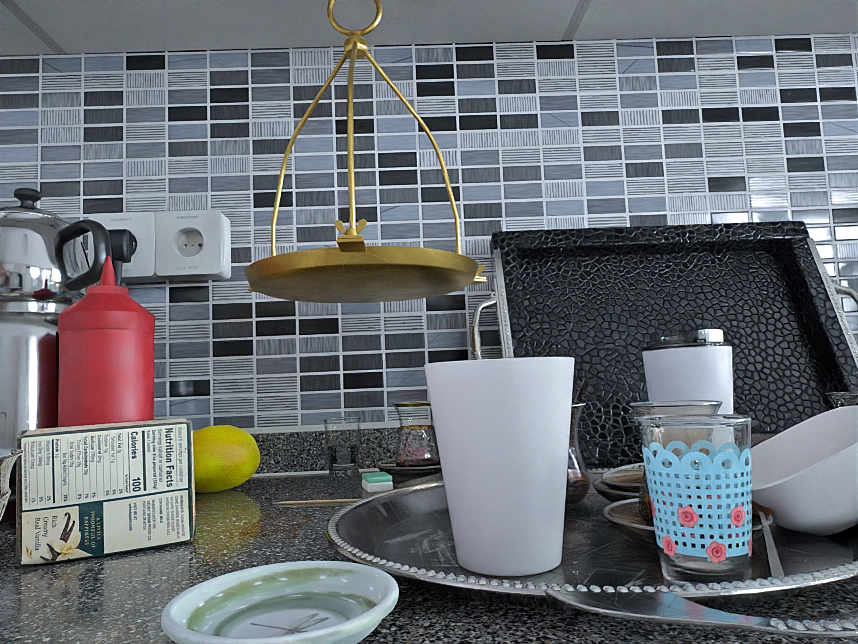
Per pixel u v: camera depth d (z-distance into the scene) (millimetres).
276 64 839
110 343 527
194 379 796
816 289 760
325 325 807
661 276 795
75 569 387
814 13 811
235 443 649
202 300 806
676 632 255
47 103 826
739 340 755
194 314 804
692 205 836
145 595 331
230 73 836
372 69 842
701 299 780
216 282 809
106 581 359
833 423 437
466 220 825
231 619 266
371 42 835
